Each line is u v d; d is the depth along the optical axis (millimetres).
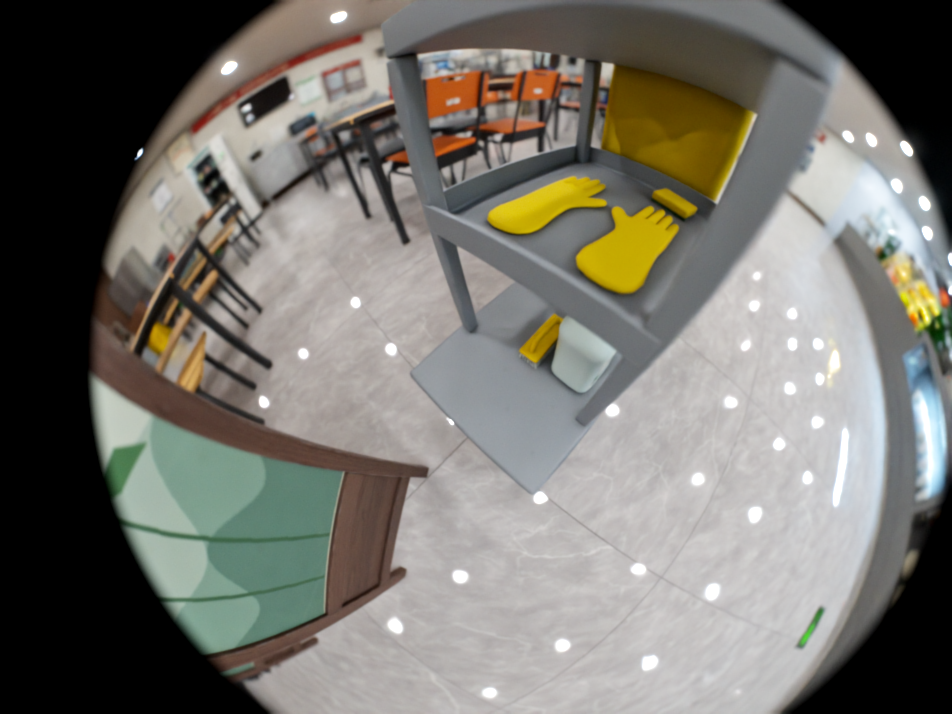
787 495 584
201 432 85
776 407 768
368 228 1287
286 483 203
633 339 263
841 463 577
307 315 974
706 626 389
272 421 719
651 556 566
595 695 288
